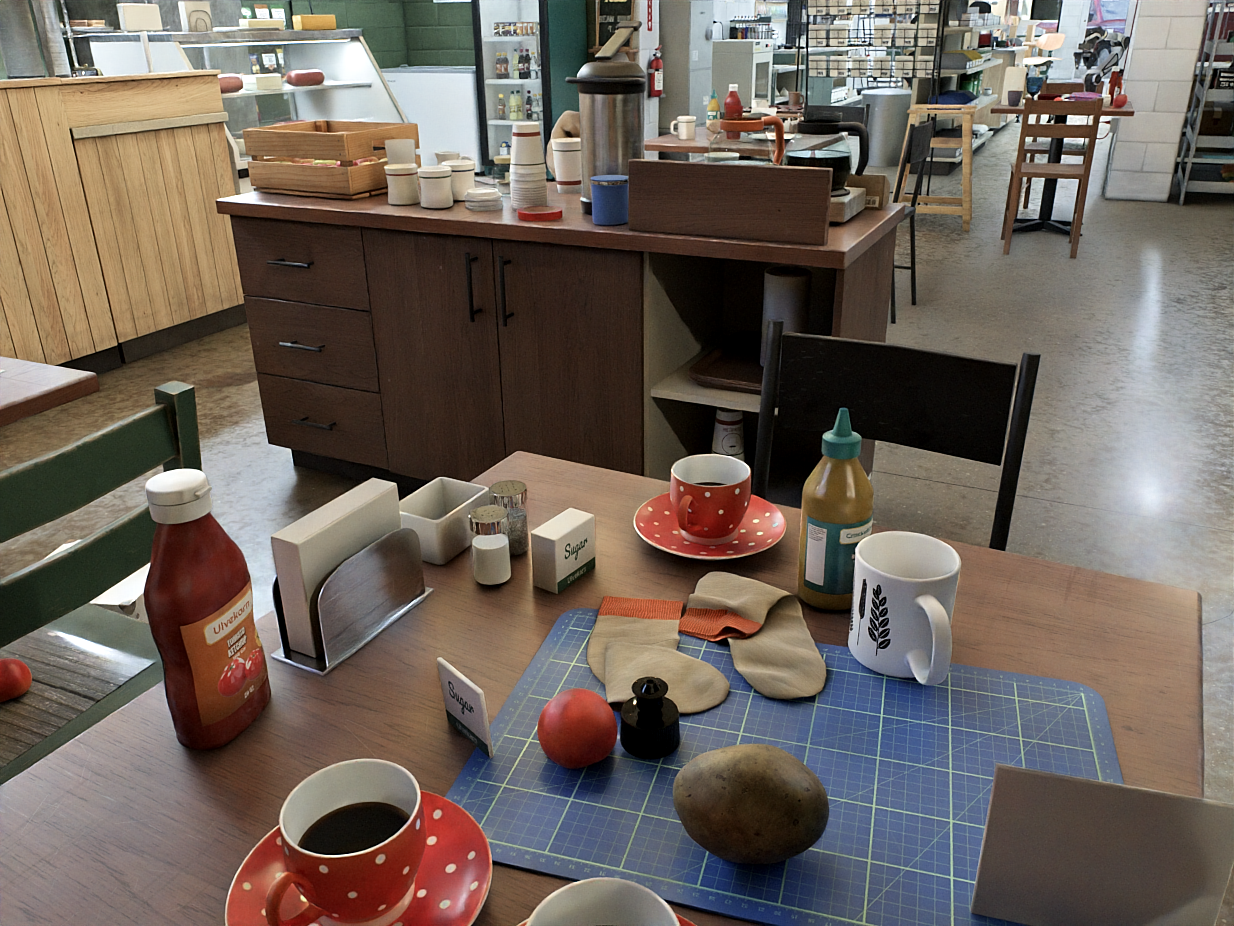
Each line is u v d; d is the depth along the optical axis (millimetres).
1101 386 3625
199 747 732
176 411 1200
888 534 835
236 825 669
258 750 738
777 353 1449
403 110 8865
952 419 1364
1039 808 551
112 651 1376
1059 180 8145
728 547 992
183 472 700
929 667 786
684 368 2486
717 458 1033
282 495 2875
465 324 2482
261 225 2657
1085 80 6058
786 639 852
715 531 989
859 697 782
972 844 642
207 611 699
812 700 779
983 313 4535
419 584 921
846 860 631
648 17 8444
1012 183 5866
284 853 561
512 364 2464
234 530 2679
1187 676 805
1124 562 2460
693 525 984
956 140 6315
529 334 2409
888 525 2655
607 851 640
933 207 6281
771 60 10823
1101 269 5286
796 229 2024
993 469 2974
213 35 4423
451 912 585
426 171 2433
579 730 689
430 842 638
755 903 601
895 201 4202
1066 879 564
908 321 4432
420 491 1031
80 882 626
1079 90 6573
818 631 871
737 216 2068
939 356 1343
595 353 2347
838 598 890
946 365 1342
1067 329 4287
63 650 1379
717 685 794
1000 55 10855
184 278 4209
